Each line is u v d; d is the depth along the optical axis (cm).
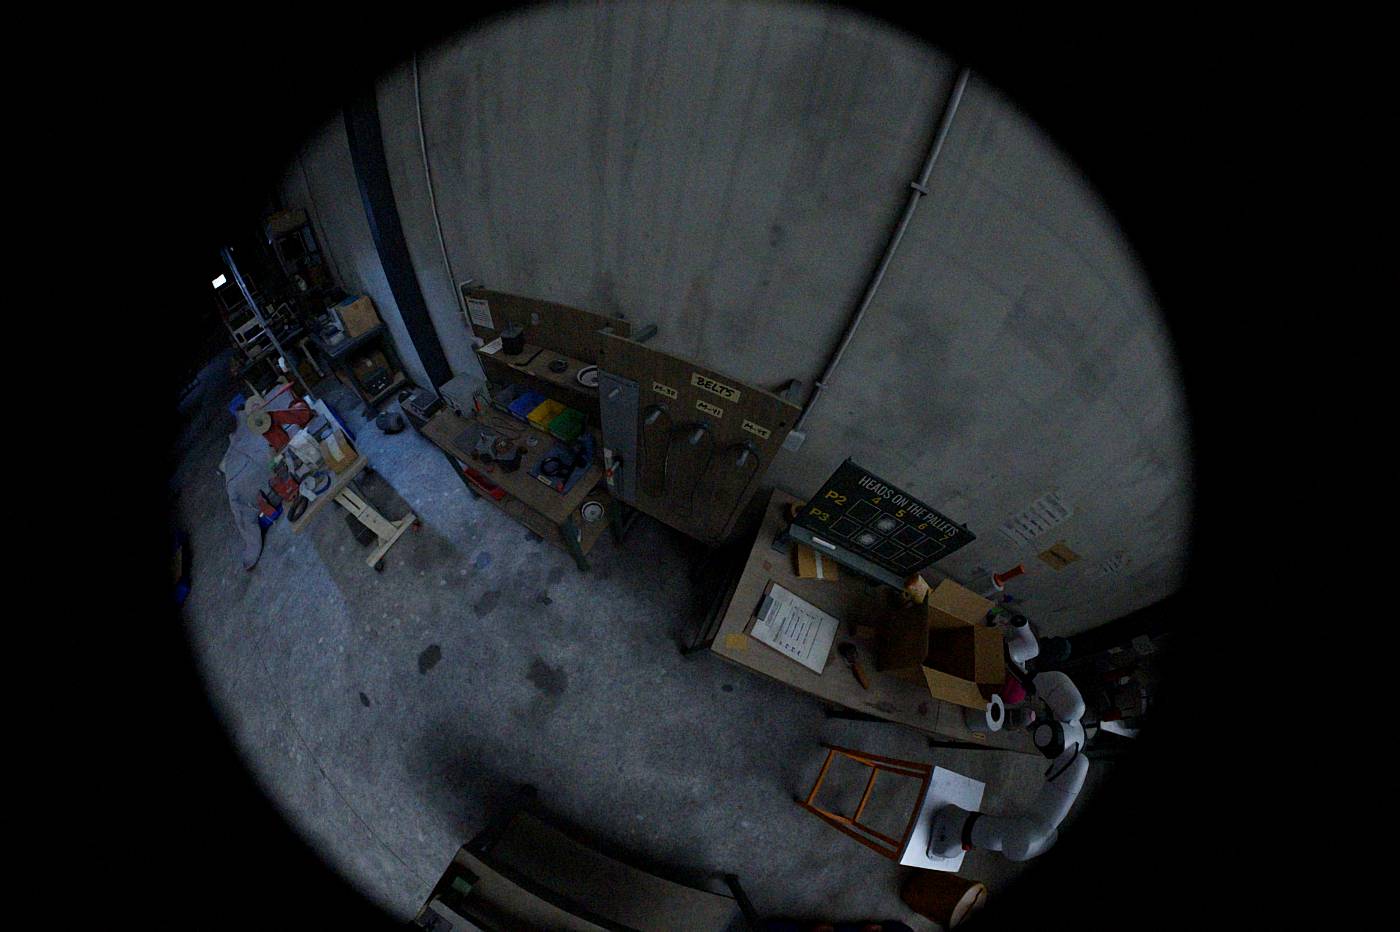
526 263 93.0
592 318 93.9
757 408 68.5
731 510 103.2
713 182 53.3
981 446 67.2
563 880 60.0
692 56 27.6
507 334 102.1
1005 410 56.1
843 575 104.0
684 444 89.6
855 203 44.2
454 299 124.8
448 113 43.6
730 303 78.2
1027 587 86.3
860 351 70.5
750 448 75.2
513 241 86.5
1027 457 59.0
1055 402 44.8
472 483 170.8
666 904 58.3
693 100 37.2
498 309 108.1
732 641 85.5
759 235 60.1
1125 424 31.1
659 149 49.8
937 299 50.0
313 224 110.4
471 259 99.6
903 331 60.3
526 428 134.7
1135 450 31.1
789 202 50.6
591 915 35.8
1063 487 54.9
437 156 59.3
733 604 92.8
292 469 88.9
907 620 81.4
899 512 70.8
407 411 181.1
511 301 101.7
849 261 55.1
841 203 45.7
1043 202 19.7
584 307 100.3
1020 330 41.5
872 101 24.6
